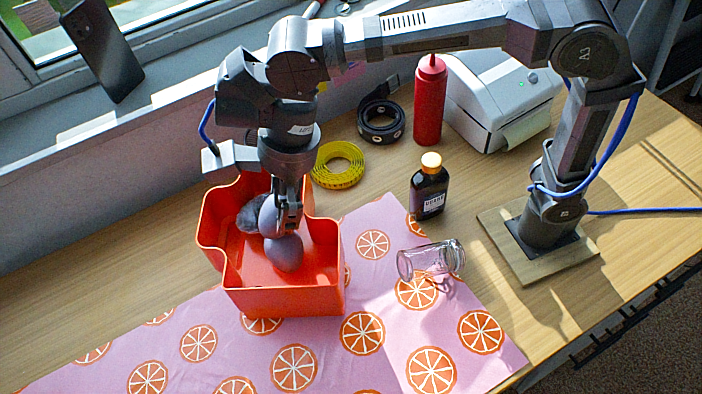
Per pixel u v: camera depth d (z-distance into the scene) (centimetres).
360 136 94.4
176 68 82.3
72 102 79.2
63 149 73.3
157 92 79.1
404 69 105.8
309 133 54.9
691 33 174.3
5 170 71.5
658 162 85.5
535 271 74.4
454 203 83.7
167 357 71.7
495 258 77.1
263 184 81.4
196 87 79.1
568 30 41.4
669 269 73.8
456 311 72.4
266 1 87.9
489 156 89.1
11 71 73.7
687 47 157.8
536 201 71.1
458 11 44.4
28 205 80.3
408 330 71.3
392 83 107.0
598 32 41.6
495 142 86.4
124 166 84.9
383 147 92.3
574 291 72.9
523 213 74.5
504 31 43.6
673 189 82.0
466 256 77.7
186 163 92.0
